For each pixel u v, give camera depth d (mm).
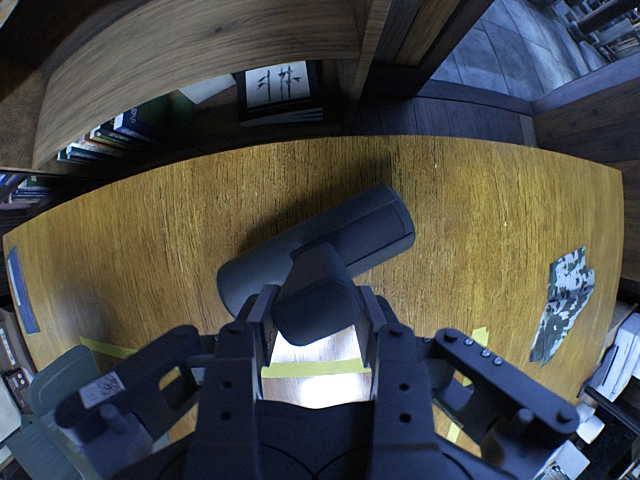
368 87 966
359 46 271
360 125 1066
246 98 520
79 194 665
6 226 486
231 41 265
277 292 112
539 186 271
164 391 60
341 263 122
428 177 270
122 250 275
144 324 289
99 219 269
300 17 262
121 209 269
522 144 1073
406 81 894
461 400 62
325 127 609
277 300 93
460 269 283
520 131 1063
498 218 276
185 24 255
